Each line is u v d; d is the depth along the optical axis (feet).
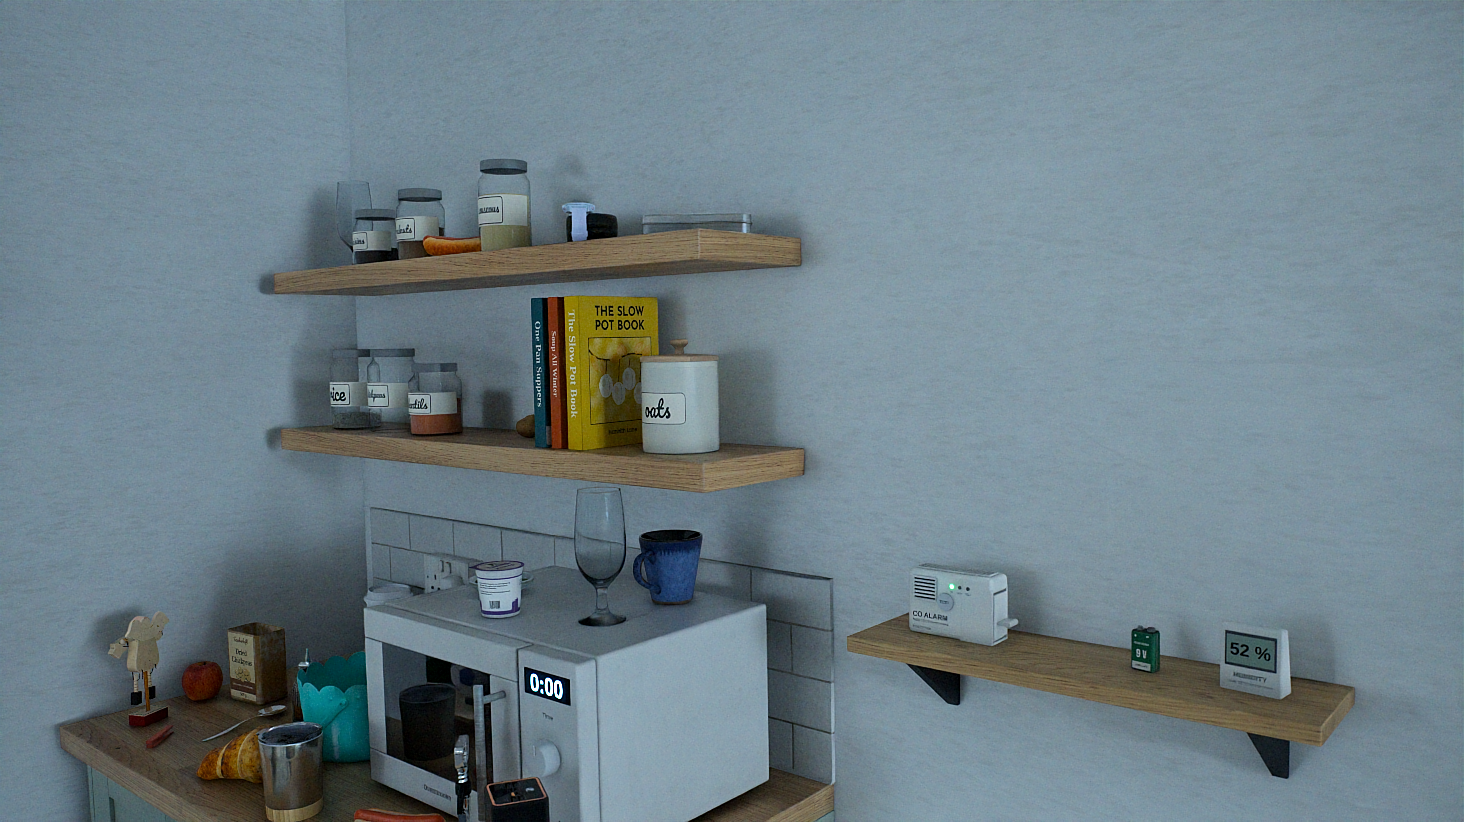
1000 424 4.531
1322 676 3.802
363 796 5.129
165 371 6.652
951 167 4.600
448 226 6.873
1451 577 3.535
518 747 4.459
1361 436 3.678
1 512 6.003
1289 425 3.820
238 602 7.041
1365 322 3.648
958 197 4.588
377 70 7.270
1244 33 3.832
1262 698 3.635
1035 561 4.469
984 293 4.540
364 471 7.682
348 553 7.630
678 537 5.265
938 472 4.733
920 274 4.728
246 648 6.451
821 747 5.205
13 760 6.079
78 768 6.337
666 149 5.638
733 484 4.786
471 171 6.689
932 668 4.246
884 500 4.920
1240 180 3.872
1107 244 4.195
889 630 4.570
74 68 6.215
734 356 5.432
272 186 7.133
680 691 4.635
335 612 7.567
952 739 4.772
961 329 4.619
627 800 4.411
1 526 6.005
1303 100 3.725
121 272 6.443
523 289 6.442
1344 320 3.688
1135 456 4.177
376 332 7.473
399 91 7.123
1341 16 3.635
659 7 5.607
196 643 6.842
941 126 4.618
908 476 4.831
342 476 7.578
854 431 5.001
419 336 7.150
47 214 6.134
